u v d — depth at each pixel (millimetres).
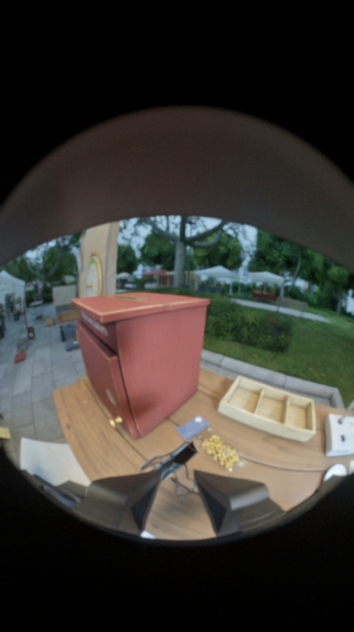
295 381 1318
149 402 243
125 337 176
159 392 264
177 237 4519
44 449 112
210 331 2909
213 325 2793
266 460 167
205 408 356
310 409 248
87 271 749
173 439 252
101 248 588
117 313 153
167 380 278
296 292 17897
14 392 553
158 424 286
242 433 261
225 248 18028
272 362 1850
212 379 495
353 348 1729
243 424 289
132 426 215
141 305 197
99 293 628
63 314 1883
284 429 216
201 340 365
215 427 289
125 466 160
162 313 226
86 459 139
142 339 202
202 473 60
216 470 169
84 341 259
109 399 235
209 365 1979
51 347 1860
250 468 159
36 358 1384
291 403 318
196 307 308
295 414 275
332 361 1586
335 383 1025
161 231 4380
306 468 91
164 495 108
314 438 165
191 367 353
